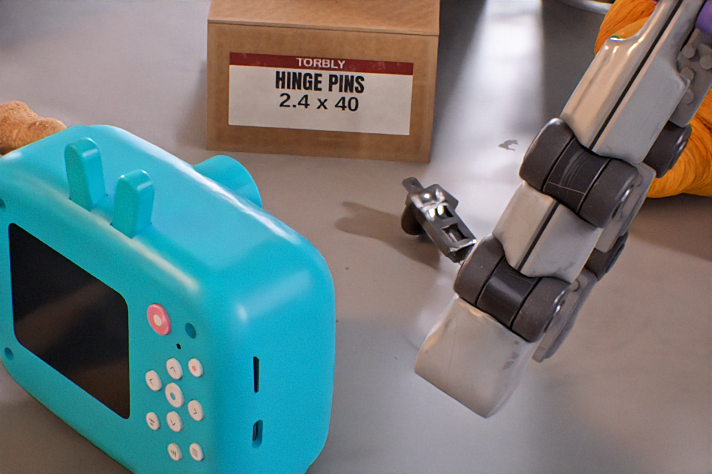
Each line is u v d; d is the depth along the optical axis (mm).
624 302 729
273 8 783
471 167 801
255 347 578
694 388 688
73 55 863
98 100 832
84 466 642
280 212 768
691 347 708
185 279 579
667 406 680
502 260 396
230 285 577
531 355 406
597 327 715
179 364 590
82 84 843
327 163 799
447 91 850
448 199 753
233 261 583
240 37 777
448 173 796
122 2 905
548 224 390
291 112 792
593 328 715
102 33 880
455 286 399
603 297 731
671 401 682
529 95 850
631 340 710
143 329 598
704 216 778
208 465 599
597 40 821
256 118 794
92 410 635
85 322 619
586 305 726
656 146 435
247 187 625
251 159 799
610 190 383
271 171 792
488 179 794
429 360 406
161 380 600
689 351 706
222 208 603
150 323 592
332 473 644
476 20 904
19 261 634
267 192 780
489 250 396
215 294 575
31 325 643
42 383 651
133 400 615
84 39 875
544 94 851
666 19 381
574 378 690
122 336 607
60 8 898
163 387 601
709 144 770
